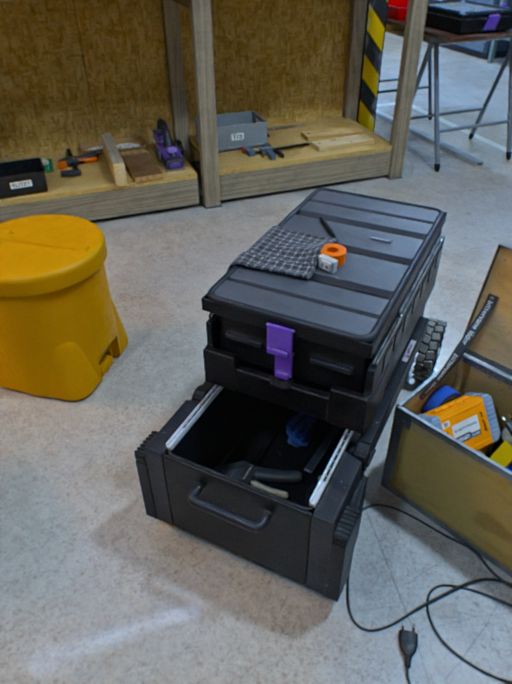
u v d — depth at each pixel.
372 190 2.716
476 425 1.227
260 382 1.122
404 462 1.235
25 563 1.178
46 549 1.203
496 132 3.398
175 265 2.159
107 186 2.371
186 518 1.146
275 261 1.151
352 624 1.073
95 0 2.432
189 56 2.688
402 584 1.135
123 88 2.667
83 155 2.595
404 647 1.022
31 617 1.088
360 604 1.103
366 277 1.113
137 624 1.076
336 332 0.967
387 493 1.312
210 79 2.251
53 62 2.508
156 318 1.880
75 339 1.486
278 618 1.083
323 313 1.015
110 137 2.576
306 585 1.078
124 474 1.362
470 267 2.130
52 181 2.415
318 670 1.008
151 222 2.457
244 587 1.133
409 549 1.197
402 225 1.293
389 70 4.711
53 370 1.507
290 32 2.786
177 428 1.109
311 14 2.772
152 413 1.526
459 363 1.324
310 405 1.094
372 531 1.232
